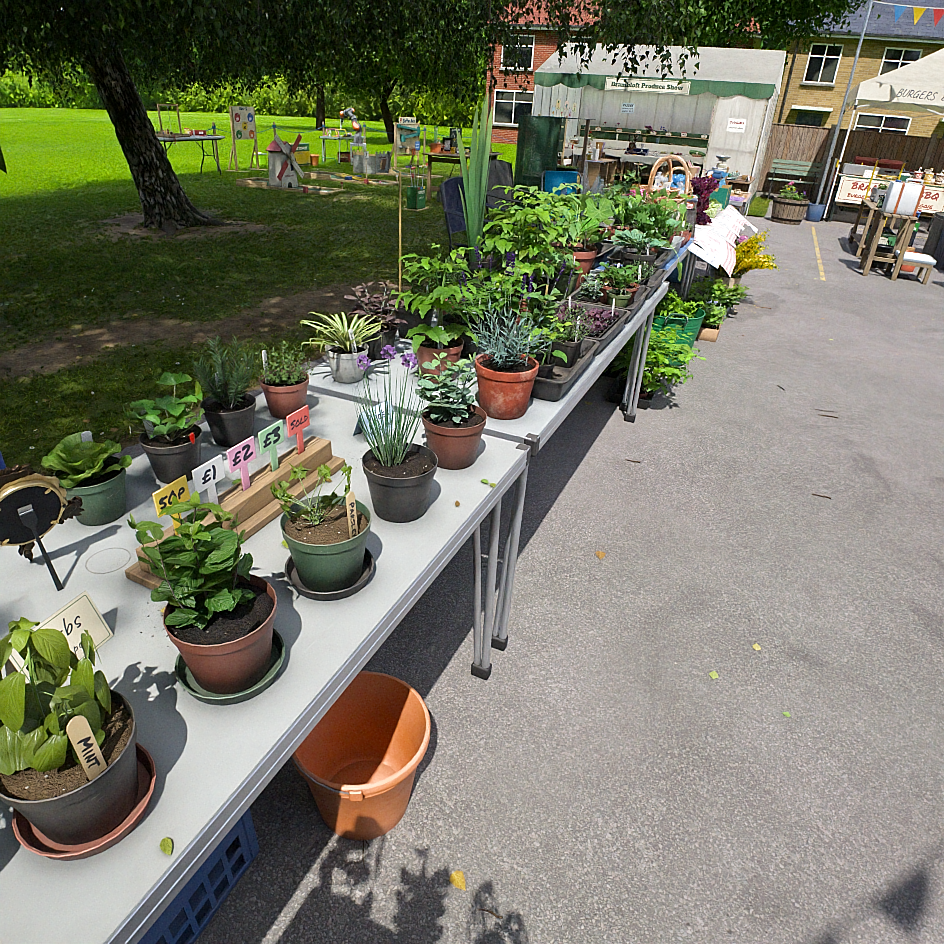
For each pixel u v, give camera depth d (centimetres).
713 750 154.7
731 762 151.9
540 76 1165.6
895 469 289.7
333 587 93.4
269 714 75.4
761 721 162.9
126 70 639.7
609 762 150.7
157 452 113.4
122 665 80.5
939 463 297.6
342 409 150.9
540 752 152.3
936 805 142.9
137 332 402.4
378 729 144.7
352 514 90.2
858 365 417.6
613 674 174.9
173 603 71.5
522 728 158.1
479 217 222.1
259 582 81.1
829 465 289.8
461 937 116.3
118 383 330.8
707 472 278.0
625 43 461.5
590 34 455.2
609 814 139.2
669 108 1375.5
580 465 277.8
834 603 205.1
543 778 146.3
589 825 136.7
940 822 139.2
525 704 164.7
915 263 666.9
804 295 586.1
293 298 485.7
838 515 252.4
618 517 243.5
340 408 151.3
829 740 158.3
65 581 93.6
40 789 55.4
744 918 120.8
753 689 172.2
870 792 145.7
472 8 550.4
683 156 1357.6
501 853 130.6
